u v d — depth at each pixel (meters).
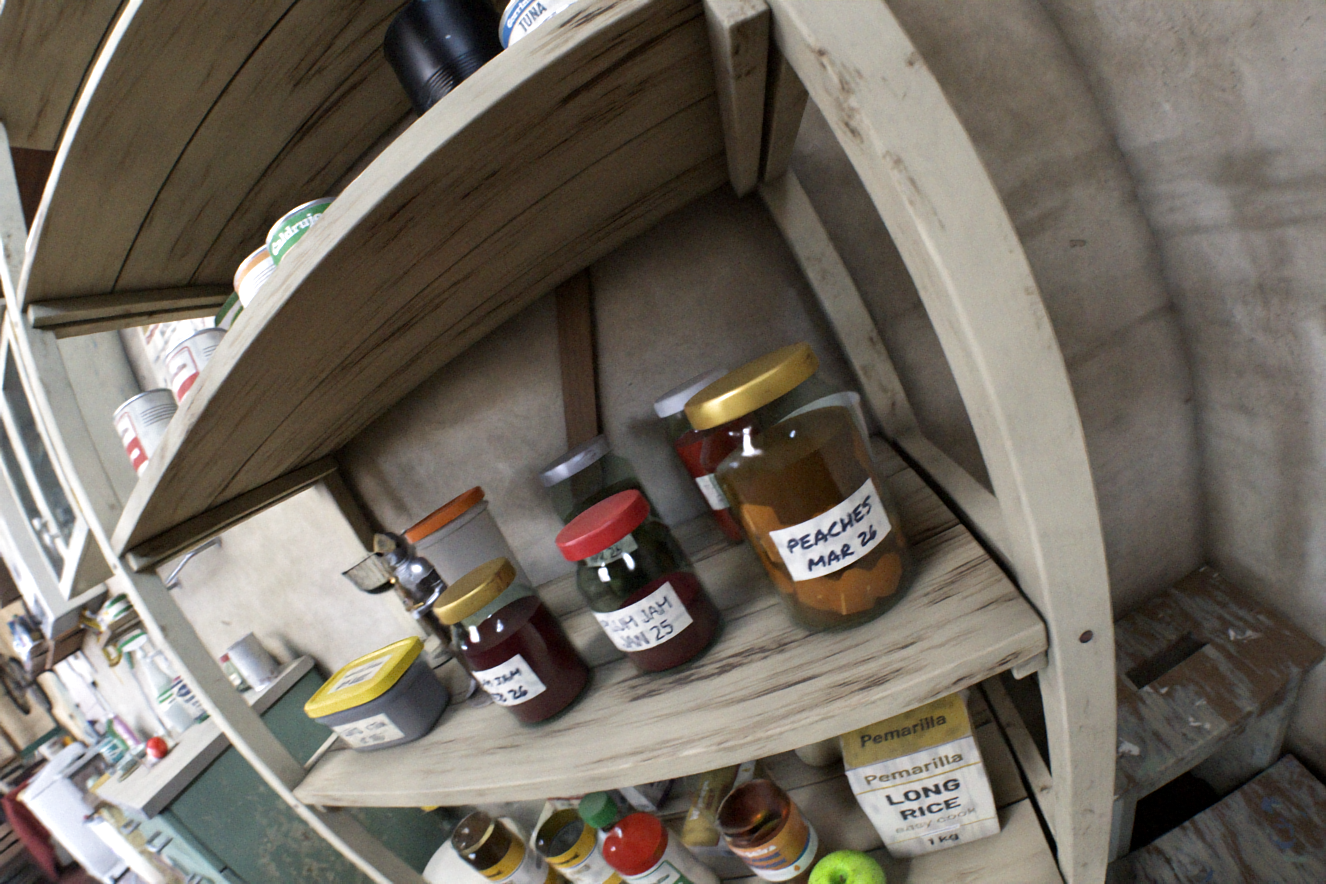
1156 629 0.424
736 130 0.262
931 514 0.320
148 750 0.573
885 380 0.462
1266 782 0.281
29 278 0.247
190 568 0.845
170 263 0.414
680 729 0.258
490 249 0.307
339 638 0.783
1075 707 0.193
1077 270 0.428
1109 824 0.218
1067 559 0.173
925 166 0.142
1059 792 0.236
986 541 0.273
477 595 0.308
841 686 0.227
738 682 0.273
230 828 0.498
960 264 0.150
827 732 0.219
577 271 0.505
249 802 0.554
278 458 0.453
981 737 0.458
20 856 1.537
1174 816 0.437
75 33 0.235
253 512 0.501
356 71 0.369
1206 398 0.406
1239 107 0.202
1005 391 0.159
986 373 0.159
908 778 0.337
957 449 0.513
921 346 0.488
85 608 0.960
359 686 0.374
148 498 0.271
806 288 0.492
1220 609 0.372
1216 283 0.326
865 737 0.370
